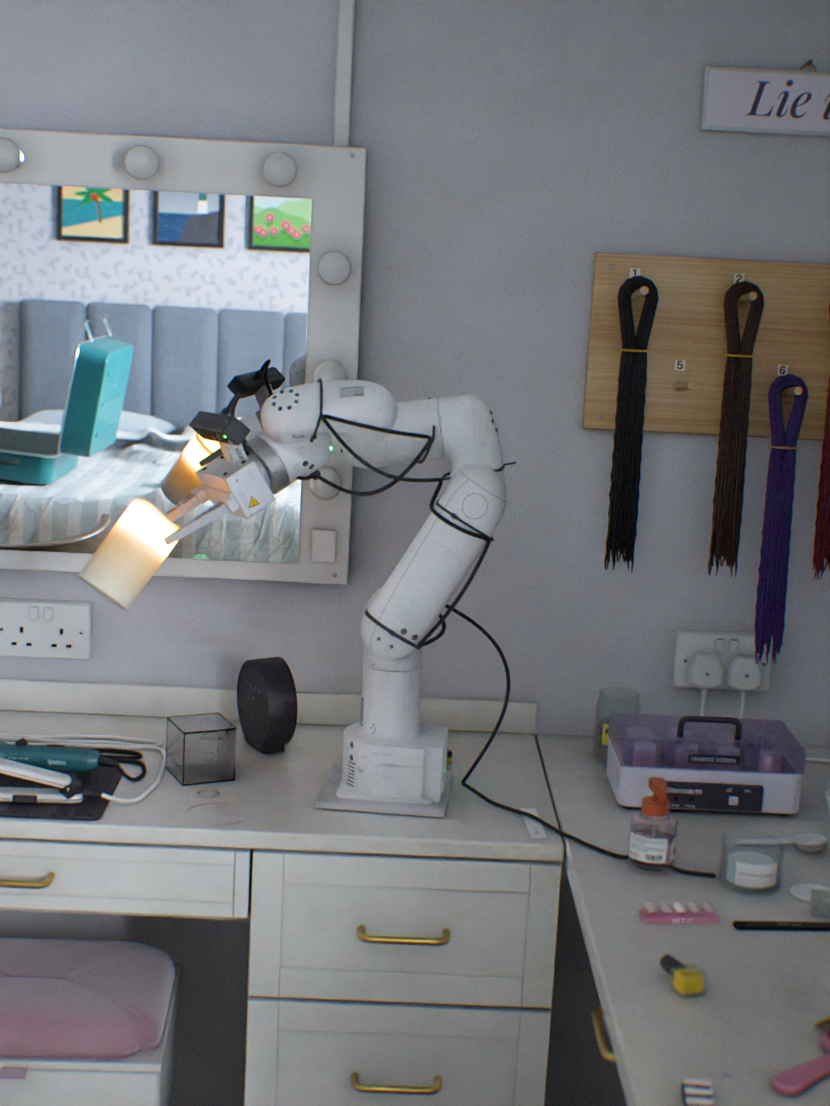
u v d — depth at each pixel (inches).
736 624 101.95
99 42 94.76
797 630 102.07
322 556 98.75
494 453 86.21
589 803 90.90
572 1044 107.32
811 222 97.23
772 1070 62.81
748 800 89.57
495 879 84.91
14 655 100.41
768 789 89.87
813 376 98.30
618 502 96.62
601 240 97.29
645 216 97.05
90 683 101.73
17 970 93.94
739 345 95.62
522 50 95.13
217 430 83.50
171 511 86.90
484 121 95.88
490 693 102.62
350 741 89.01
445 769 92.32
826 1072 62.29
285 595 101.25
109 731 99.00
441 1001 86.20
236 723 101.81
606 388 98.29
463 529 82.29
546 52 95.17
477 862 84.73
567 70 95.38
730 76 95.11
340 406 84.27
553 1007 106.80
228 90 95.37
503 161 96.33
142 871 84.72
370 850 84.48
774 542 97.43
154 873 84.75
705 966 71.43
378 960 85.83
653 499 100.35
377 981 85.94
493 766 96.25
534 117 95.87
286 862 84.60
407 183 96.51
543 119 95.90
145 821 84.85
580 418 99.33
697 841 86.06
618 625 101.87
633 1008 67.23
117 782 90.01
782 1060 63.62
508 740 101.24
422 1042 86.77
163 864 84.66
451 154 96.22
